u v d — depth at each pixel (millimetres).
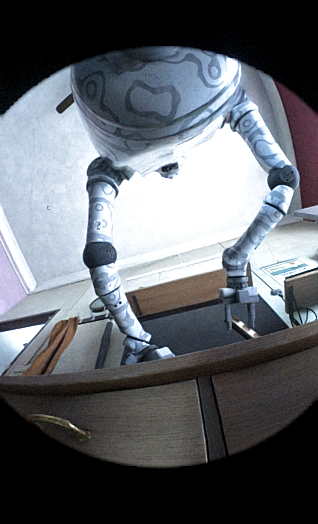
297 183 489
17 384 287
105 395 263
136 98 239
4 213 2302
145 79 227
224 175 2103
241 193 2158
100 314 1409
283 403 181
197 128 299
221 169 2084
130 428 206
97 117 276
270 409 181
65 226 2341
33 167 2117
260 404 191
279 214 509
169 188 2168
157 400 236
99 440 195
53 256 2474
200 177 2119
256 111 496
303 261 1237
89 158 2082
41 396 281
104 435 202
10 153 2060
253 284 1198
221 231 2307
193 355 265
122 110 252
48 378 290
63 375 290
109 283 481
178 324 924
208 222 2277
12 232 2383
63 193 2213
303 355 229
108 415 230
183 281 1134
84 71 231
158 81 227
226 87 249
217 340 753
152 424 206
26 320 1751
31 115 1917
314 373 198
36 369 853
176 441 179
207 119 286
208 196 2183
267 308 835
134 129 277
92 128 318
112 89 236
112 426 213
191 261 1920
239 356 243
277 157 488
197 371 253
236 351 249
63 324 1236
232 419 186
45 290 2443
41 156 2077
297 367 216
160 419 210
